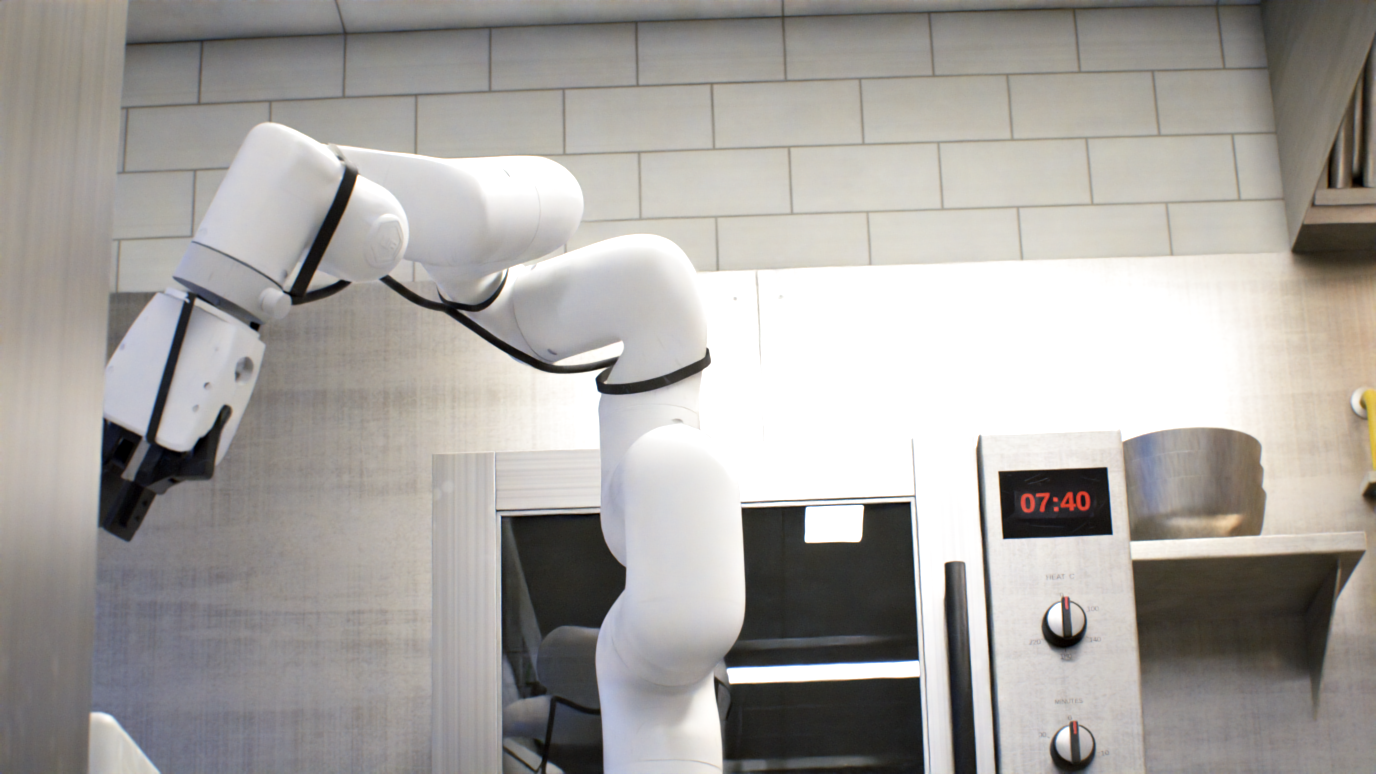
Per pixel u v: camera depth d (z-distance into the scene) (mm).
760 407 3747
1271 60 3888
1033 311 3789
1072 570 2945
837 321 3789
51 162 1652
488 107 3921
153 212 3874
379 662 3629
